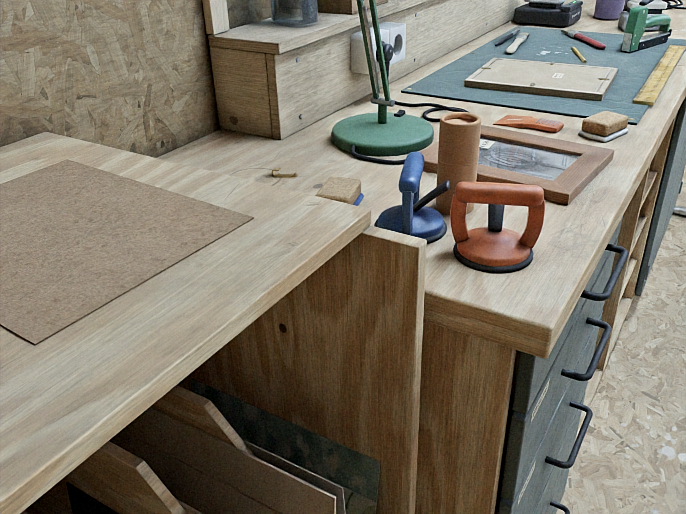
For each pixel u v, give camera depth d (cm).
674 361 194.4
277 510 71.1
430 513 87.1
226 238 58.5
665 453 163.8
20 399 40.8
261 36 104.9
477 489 80.1
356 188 84.7
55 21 83.9
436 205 84.3
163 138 104.8
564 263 72.0
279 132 108.1
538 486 99.1
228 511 75.7
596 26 182.2
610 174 92.8
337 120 117.1
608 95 124.0
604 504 151.1
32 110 84.1
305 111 112.7
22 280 52.9
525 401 72.5
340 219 61.2
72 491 75.2
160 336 46.1
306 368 76.4
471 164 79.7
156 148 104.0
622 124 105.2
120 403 40.2
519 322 63.4
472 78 131.9
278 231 59.4
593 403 180.0
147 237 58.8
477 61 149.5
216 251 56.5
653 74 133.7
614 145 102.6
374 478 78.1
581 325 96.1
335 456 80.5
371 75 102.7
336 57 117.0
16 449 37.1
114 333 46.5
